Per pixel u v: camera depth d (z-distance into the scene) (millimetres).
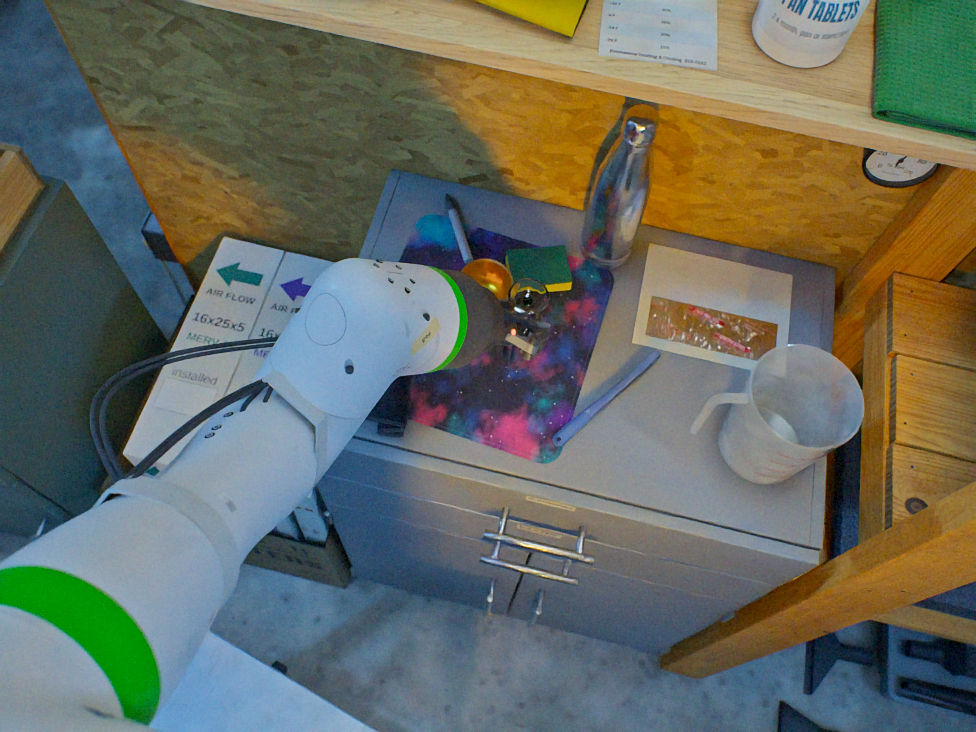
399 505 1147
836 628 1110
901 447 946
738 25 713
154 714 453
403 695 1677
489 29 695
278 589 1758
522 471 982
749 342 1075
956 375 993
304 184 1264
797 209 1060
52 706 366
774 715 1697
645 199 996
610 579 1234
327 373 681
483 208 1153
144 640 438
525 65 690
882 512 933
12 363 1188
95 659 406
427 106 1052
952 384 987
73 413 1378
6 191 1123
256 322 1349
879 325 1061
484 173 1142
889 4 719
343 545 1464
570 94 978
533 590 1423
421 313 703
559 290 1095
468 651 1722
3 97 2321
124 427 1566
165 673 452
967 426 963
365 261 686
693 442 1011
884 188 993
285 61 1041
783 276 1126
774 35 677
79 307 1324
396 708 1666
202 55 1066
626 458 997
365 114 1093
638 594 1275
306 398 692
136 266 2097
